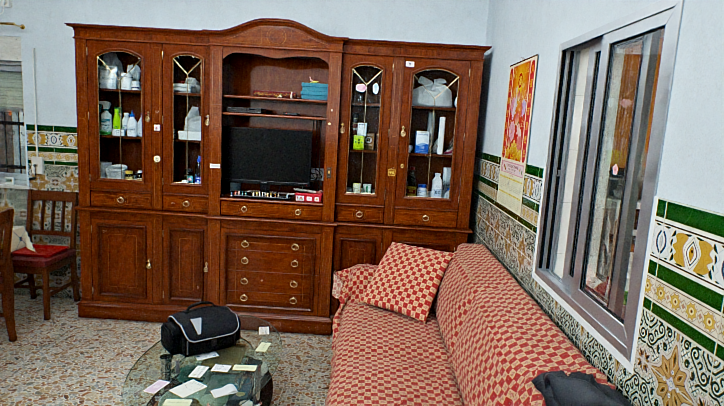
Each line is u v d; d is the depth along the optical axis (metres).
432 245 3.934
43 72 4.210
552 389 1.598
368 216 3.922
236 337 2.789
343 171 3.874
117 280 4.049
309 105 4.191
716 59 1.279
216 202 3.881
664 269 1.433
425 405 2.263
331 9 4.086
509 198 3.056
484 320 2.341
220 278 3.975
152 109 3.830
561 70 2.380
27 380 3.110
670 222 1.417
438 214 3.908
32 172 4.304
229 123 4.227
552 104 2.449
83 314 4.067
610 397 1.518
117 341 3.701
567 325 2.089
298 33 3.681
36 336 3.706
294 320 3.988
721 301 1.196
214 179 3.855
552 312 2.264
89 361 3.386
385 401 2.272
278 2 4.087
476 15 4.069
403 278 3.393
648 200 1.542
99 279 4.034
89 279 4.042
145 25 4.136
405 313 3.278
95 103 3.827
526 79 2.858
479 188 3.943
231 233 3.911
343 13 4.089
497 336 2.149
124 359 3.440
